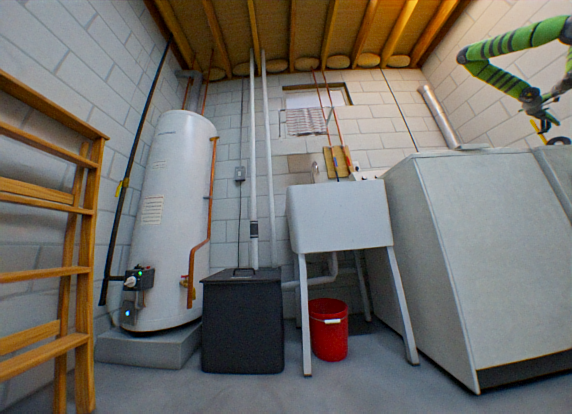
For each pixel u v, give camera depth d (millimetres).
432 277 575
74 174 722
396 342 740
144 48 1192
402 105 1668
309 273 1230
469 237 536
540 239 508
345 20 1514
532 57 890
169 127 1081
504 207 557
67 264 559
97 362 670
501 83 679
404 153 1487
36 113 579
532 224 527
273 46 1752
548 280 464
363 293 1022
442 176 615
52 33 616
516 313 446
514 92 655
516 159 614
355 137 1574
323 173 1476
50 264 601
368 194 784
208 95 1894
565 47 736
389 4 1370
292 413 452
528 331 426
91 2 772
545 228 518
